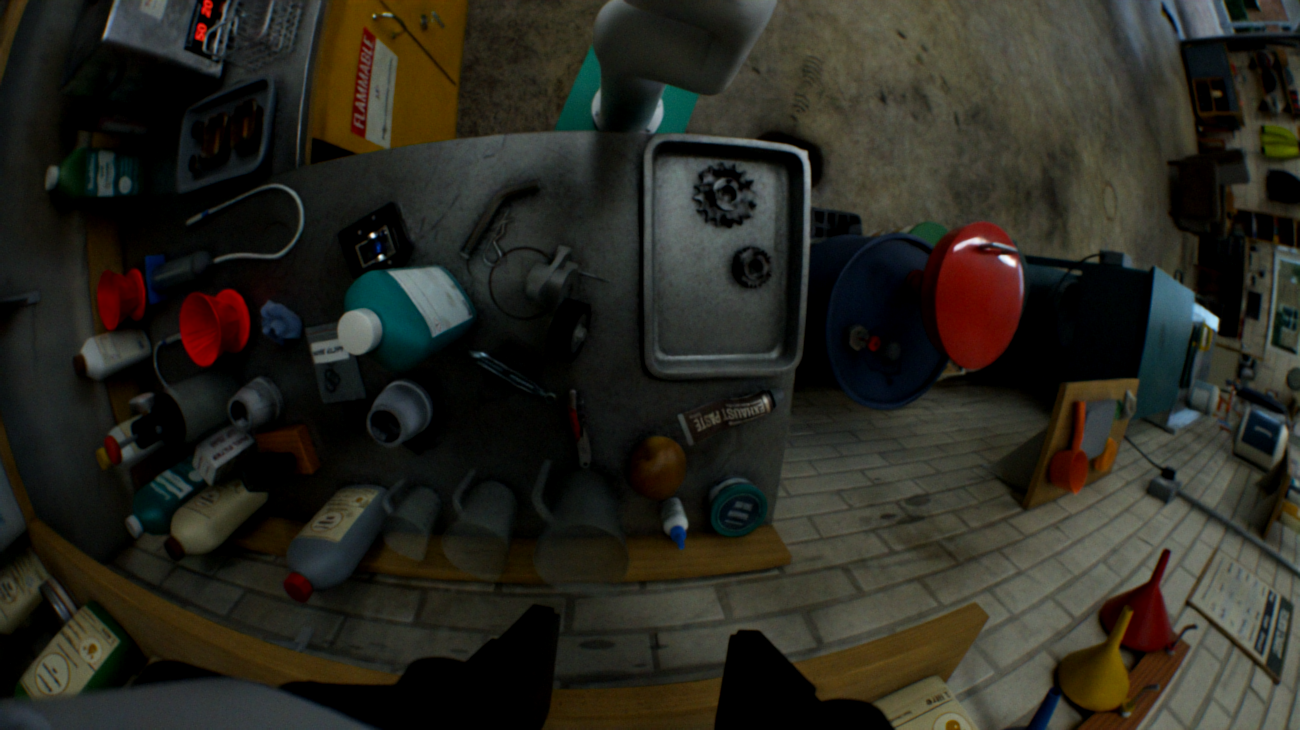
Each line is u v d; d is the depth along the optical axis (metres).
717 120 1.258
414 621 0.460
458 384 0.541
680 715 0.189
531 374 0.550
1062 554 0.500
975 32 1.180
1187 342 0.768
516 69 1.129
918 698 0.207
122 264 0.369
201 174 0.375
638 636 0.478
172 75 0.236
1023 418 1.180
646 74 0.392
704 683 0.204
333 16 0.408
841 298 0.743
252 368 0.487
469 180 0.467
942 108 1.297
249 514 0.488
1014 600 0.439
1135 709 0.157
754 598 0.544
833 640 0.453
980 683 0.327
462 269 0.499
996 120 1.324
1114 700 0.182
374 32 0.546
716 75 0.370
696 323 0.552
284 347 0.488
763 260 0.517
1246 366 1.131
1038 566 0.492
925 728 0.181
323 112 0.475
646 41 0.348
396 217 0.447
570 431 0.579
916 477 0.858
